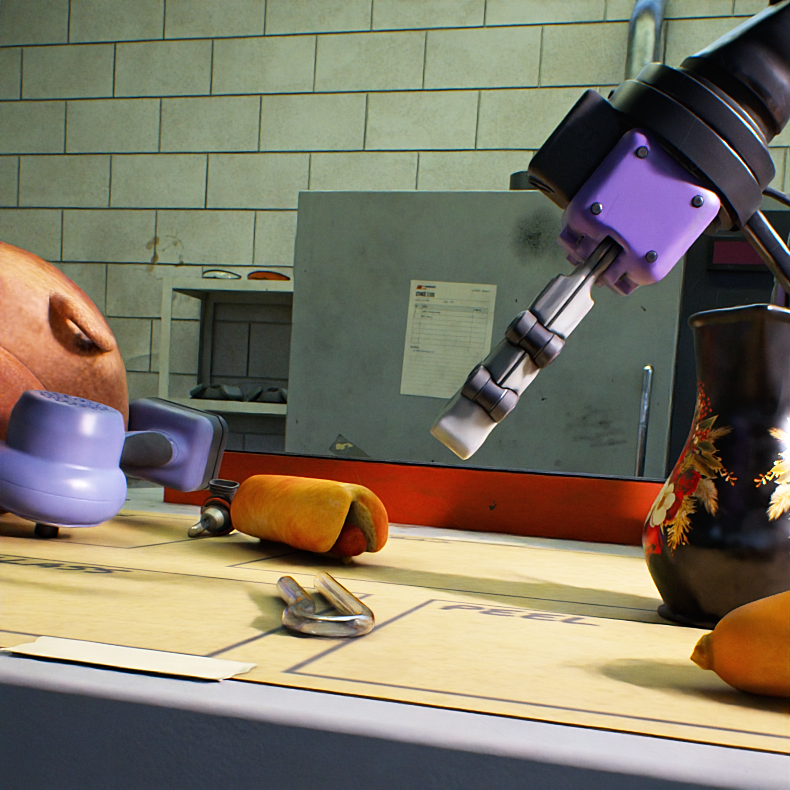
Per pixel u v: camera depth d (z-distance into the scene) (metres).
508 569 0.662
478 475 0.996
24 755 0.302
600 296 2.329
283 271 3.565
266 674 0.317
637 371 2.320
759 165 0.354
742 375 0.459
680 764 0.255
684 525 0.463
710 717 0.301
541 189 0.386
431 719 0.281
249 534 0.698
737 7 3.117
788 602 0.326
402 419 2.474
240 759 0.283
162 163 3.656
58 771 0.299
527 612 0.482
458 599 0.510
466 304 2.411
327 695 0.300
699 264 2.323
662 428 2.314
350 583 0.542
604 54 3.229
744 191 0.354
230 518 0.758
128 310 3.734
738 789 0.249
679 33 3.166
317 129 3.495
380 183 3.451
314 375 2.525
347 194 2.469
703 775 0.251
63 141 3.753
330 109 3.478
